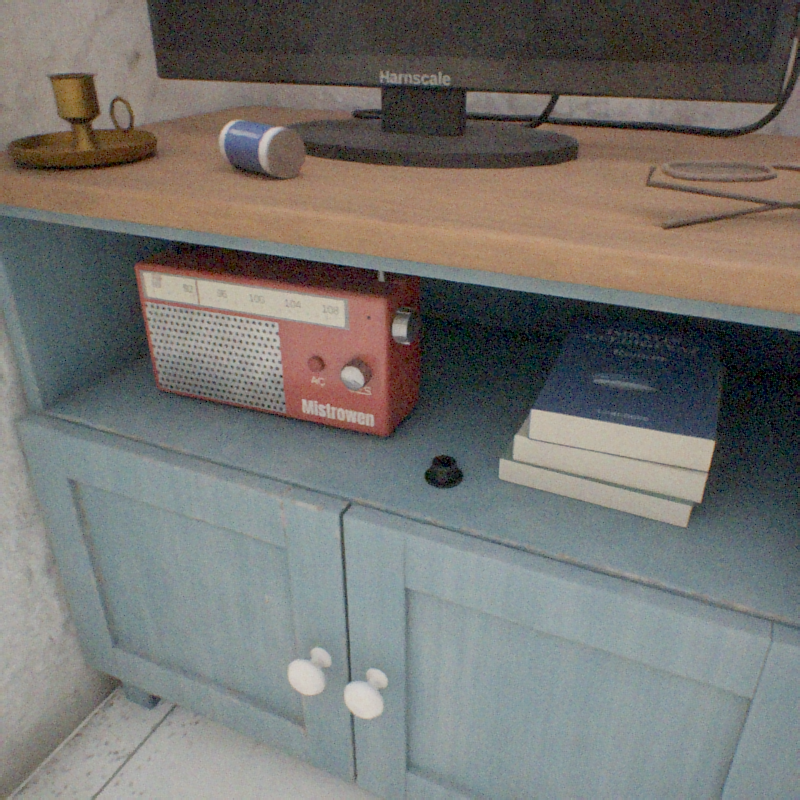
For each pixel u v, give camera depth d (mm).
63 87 538
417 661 585
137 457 612
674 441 502
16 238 614
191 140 649
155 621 729
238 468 593
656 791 535
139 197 474
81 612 769
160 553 673
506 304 825
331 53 592
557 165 539
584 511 535
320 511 546
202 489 594
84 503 691
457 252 395
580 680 519
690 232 381
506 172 518
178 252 657
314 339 598
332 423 630
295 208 431
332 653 615
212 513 602
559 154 539
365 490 560
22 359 653
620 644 479
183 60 654
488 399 687
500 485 565
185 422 653
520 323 828
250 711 712
